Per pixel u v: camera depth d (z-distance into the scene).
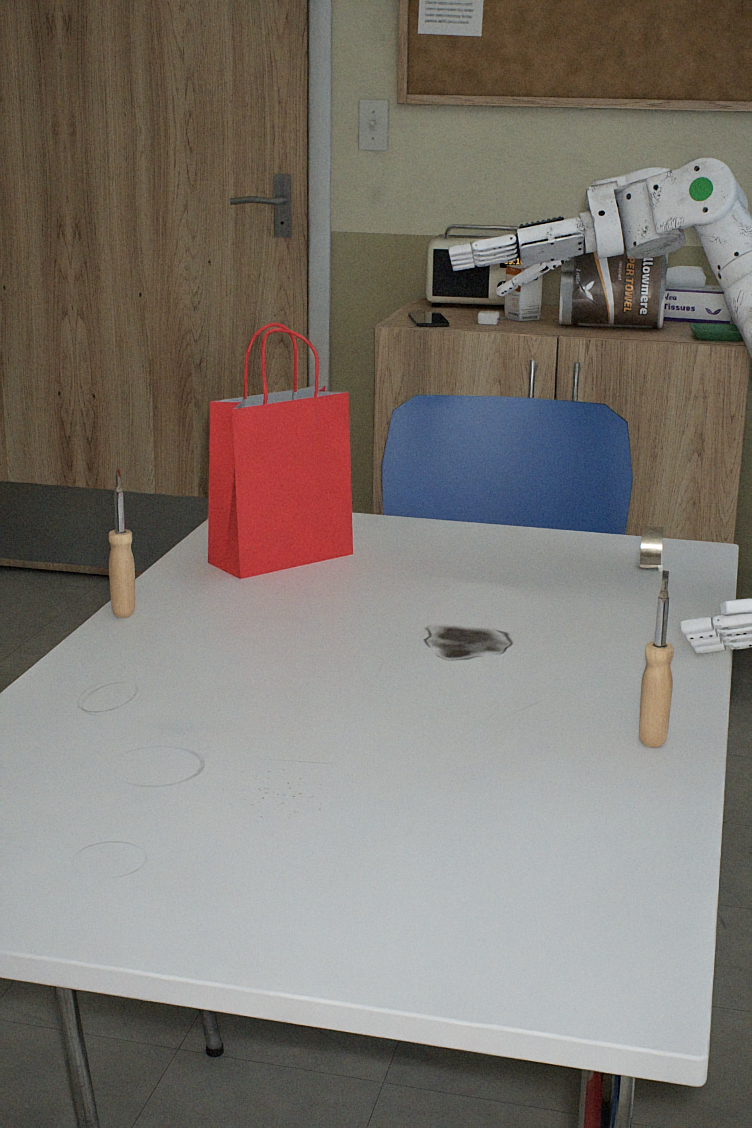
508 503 2.637
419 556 2.100
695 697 1.658
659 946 1.198
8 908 1.238
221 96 3.749
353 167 3.725
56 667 1.713
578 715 1.609
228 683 1.677
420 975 1.157
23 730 1.556
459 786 1.452
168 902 1.250
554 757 1.514
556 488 2.615
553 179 3.624
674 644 1.804
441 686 1.677
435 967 1.167
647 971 1.166
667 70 3.480
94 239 3.936
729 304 1.933
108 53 3.782
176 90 3.770
